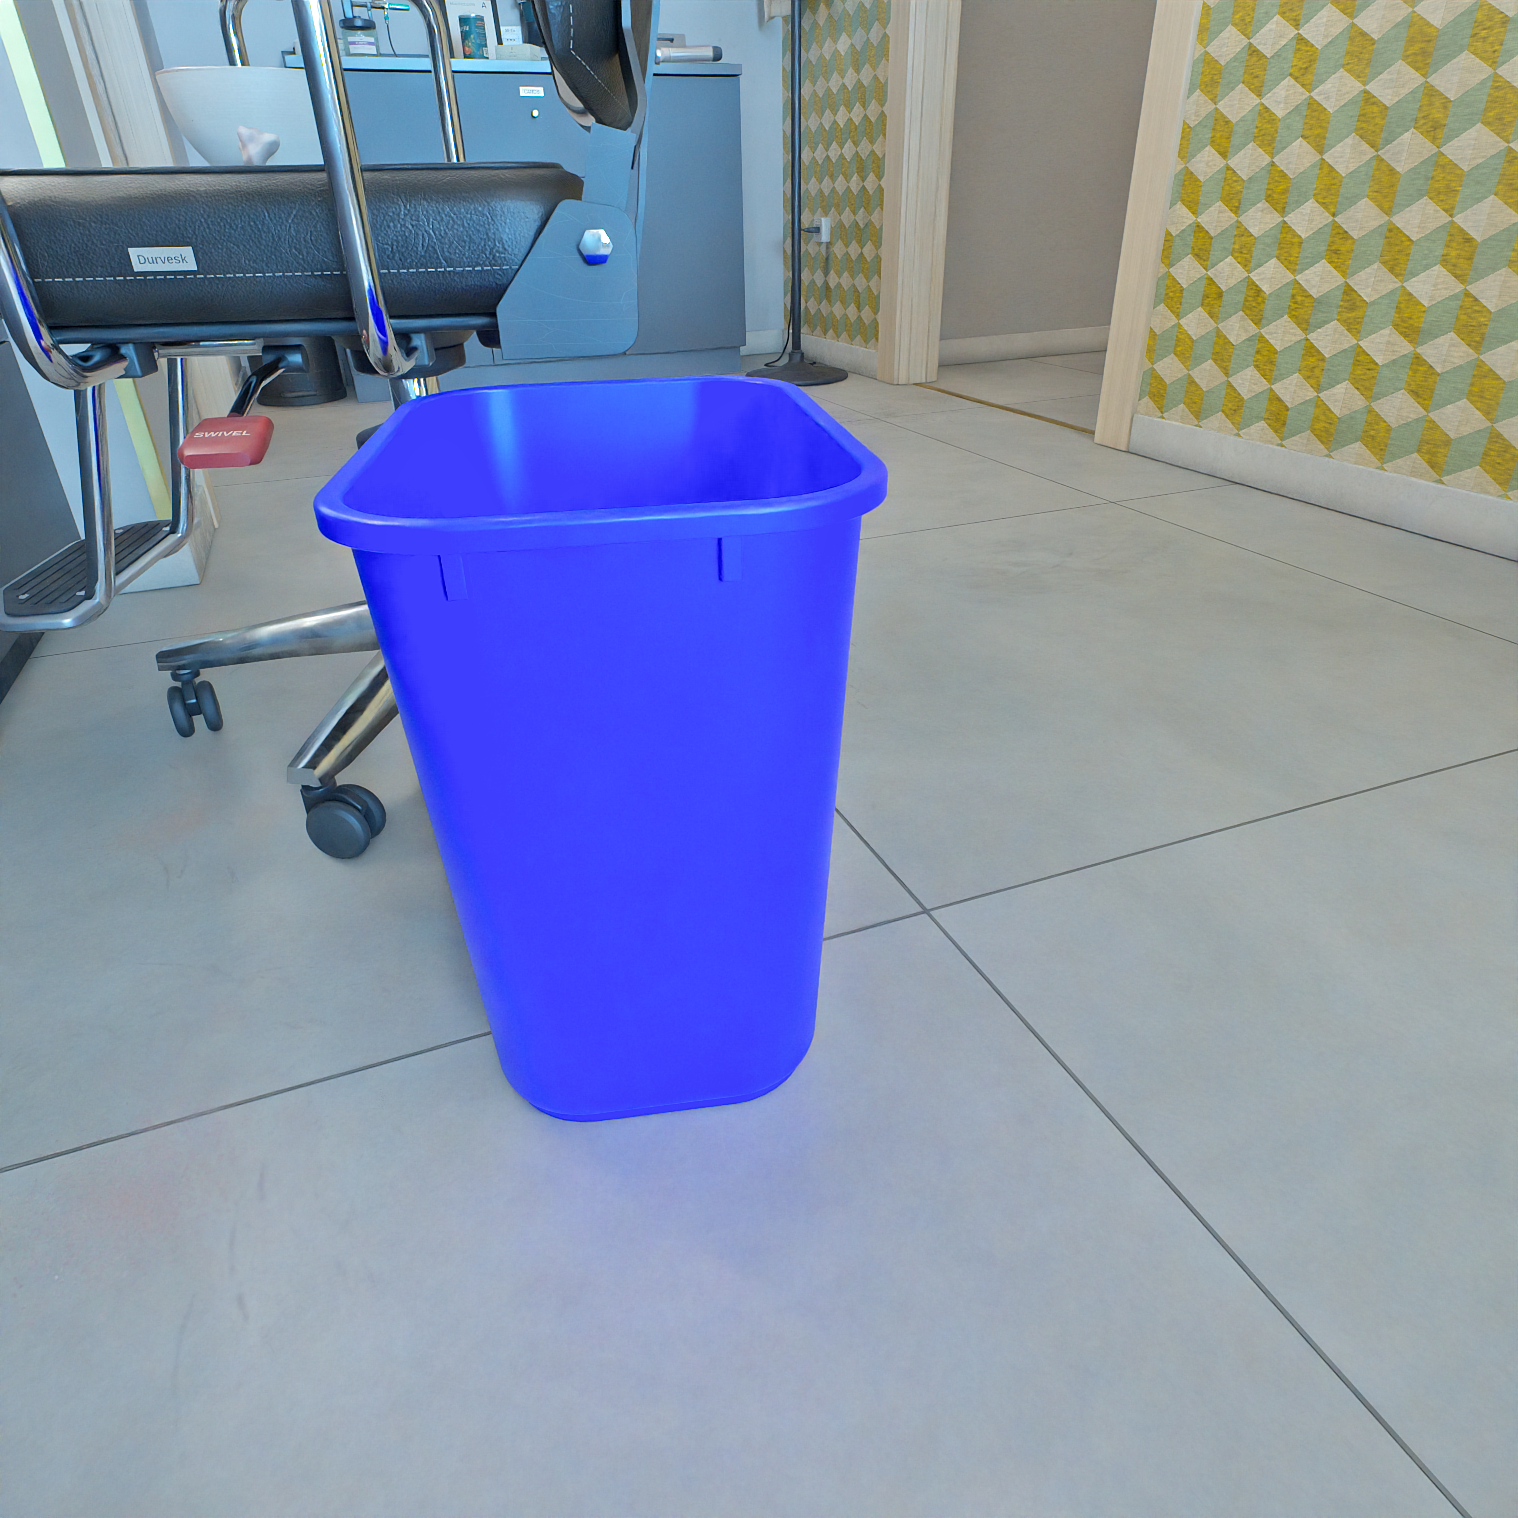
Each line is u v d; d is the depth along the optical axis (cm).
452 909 80.6
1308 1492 43.5
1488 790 92.3
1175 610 133.4
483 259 71.1
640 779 48.3
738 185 300.4
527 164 72.0
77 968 75.5
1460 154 143.6
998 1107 61.7
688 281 307.1
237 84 82.1
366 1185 58.0
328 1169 59.1
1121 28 301.7
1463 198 144.2
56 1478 45.3
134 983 73.9
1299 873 81.9
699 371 324.7
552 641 44.0
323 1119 62.3
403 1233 55.3
